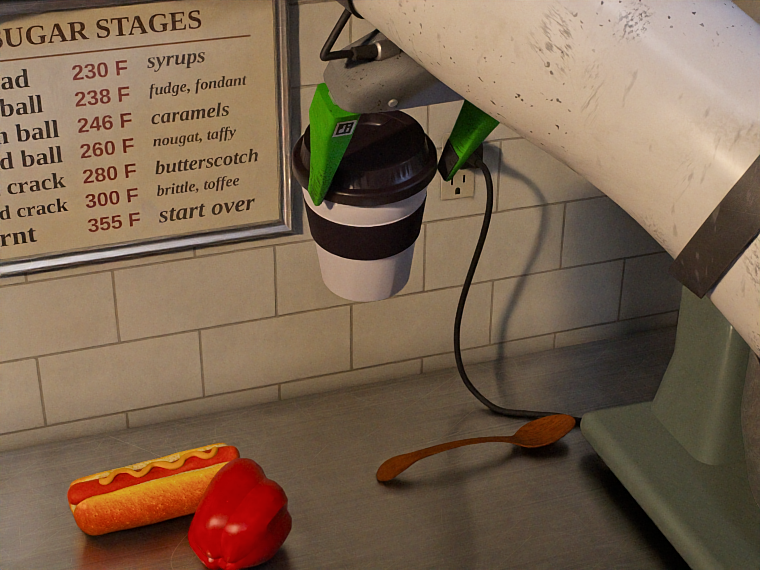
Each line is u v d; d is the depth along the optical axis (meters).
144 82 1.108
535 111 0.502
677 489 1.103
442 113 1.226
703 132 0.471
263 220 1.207
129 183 1.144
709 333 1.116
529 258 1.337
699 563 1.031
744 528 1.057
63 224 1.140
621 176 0.496
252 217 1.201
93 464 1.196
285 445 1.226
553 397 1.303
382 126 0.880
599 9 0.479
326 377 1.315
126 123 1.119
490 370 1.347
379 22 0.532
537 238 1.329
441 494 1.161
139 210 1.159
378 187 0.842
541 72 0.490
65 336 1.194
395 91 0.748
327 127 0.767
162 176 1.152
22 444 1.228
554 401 1.296
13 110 1.080
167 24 1.093
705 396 1.134
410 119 0.883
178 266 1.202
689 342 1.150
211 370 1.264
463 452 1.218
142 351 1.229
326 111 0.763
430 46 0.515
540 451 1.220
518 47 0.490
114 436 1.236
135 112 1.117
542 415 1.266
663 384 1.194
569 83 0.487
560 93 0.490
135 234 1.168
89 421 1.243
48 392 1.213
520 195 1.298
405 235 0.882
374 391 1.310
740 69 0.474
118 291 1.192
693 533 1.052
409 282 1.299
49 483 1.170
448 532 1.114
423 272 1.299
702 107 0.472
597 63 0.480
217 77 1.129
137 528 1.115
